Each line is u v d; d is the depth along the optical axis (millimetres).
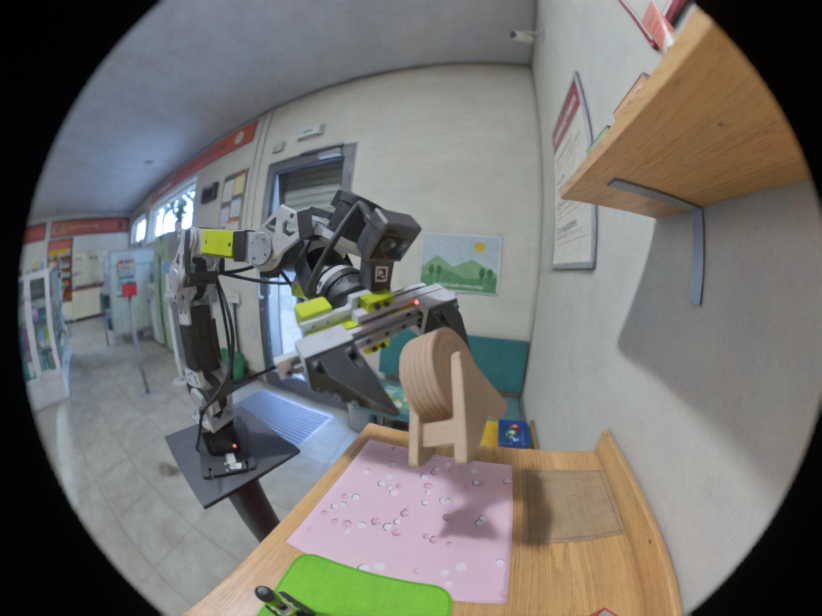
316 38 977
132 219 3501
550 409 903
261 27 665
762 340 84
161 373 1801
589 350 629
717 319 170
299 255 290
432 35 1066
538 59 996
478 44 1121
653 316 335
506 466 422
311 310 204
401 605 142
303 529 240
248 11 445
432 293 268
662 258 309
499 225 1540
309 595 130
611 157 181
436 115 1511
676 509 133
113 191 1898
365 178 1711
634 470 277
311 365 168
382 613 126
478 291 1627
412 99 1527
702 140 80
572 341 790
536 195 1448
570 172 807
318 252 289
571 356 778
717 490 80
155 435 972
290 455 435
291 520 250
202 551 412
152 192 2946
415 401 166
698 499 104
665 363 281
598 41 292
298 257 283
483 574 192
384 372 1772
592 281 655
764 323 83
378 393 174
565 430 684
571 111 670
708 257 188
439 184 1592
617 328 477
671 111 76
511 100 1359
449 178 1570
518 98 1342
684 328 243
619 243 481
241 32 624
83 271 2047
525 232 1505
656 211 278
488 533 266
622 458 321
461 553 232
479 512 311
